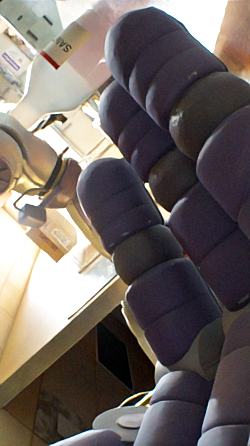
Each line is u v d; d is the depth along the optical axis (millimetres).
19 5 5088
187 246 90
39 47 5220
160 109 75
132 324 614
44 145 544
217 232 84
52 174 549
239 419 66
